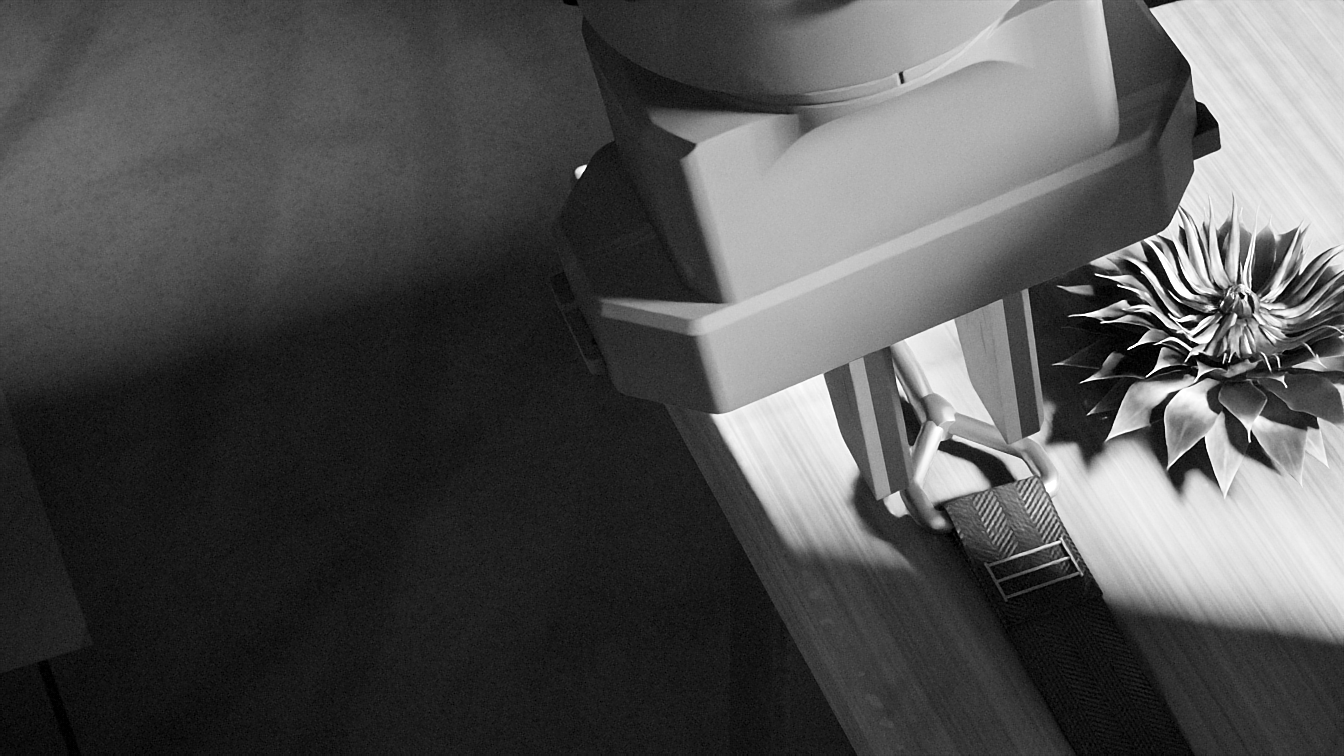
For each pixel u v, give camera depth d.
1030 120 0.576
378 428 1.905
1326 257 0.819
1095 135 0.585
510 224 2.019
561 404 1.917
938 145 0.573
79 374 1.936
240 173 2.053
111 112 2.093
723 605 1.814
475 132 2.076
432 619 1.809
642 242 0.596
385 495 1.870
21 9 2.165
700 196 0.562
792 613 0.803
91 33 2.147
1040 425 0.658
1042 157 0.584
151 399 1.922
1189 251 0.824
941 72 0.552
